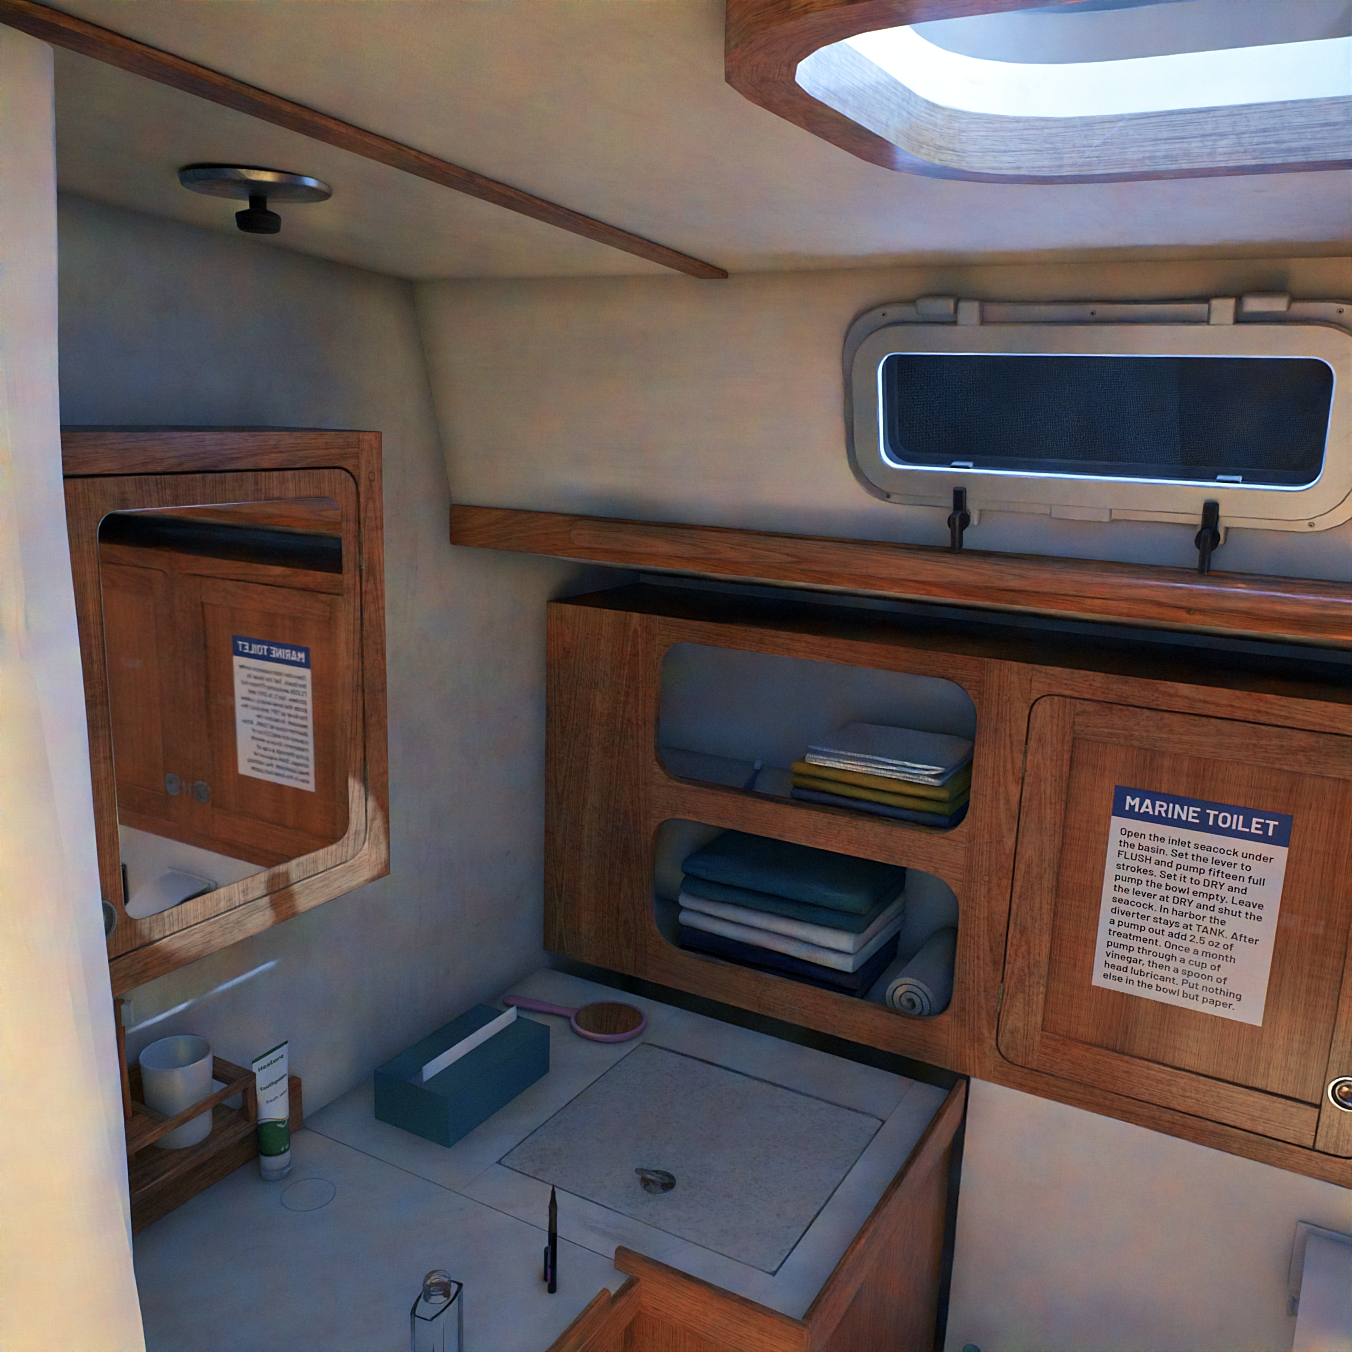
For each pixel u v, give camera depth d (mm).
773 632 1708
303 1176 1462
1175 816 1487
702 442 1432
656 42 634
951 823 1712
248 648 1173
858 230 1064
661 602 1916
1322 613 1119
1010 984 1626
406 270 1457
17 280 399
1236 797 1450
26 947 384
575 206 1042
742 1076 1714
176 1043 1348
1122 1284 1622
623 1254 1315
